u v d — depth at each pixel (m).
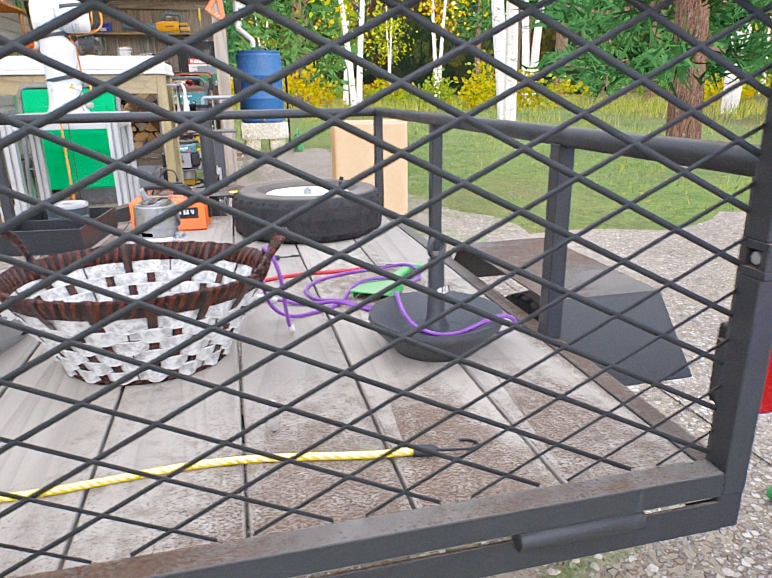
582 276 1.107
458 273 1.291
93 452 0.665
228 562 0.459
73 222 1.611
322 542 0.478
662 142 0.650
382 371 0.846
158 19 7.934
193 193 0.395
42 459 0.653
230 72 0.380
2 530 0.548
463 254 1.392
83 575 0.448
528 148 0.440
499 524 0.510
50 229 1.608
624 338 0.979
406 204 3.664
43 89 2.873
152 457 0.654
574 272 1.132
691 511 0.606
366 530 0.490
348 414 0.735
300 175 0.409
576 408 0.741
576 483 0.544
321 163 7.092
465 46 0.409
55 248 1.482
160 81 2.980
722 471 0.559
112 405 0.764
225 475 0.622
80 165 2.892
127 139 2.764
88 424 0.721
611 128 0.451
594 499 0.527
